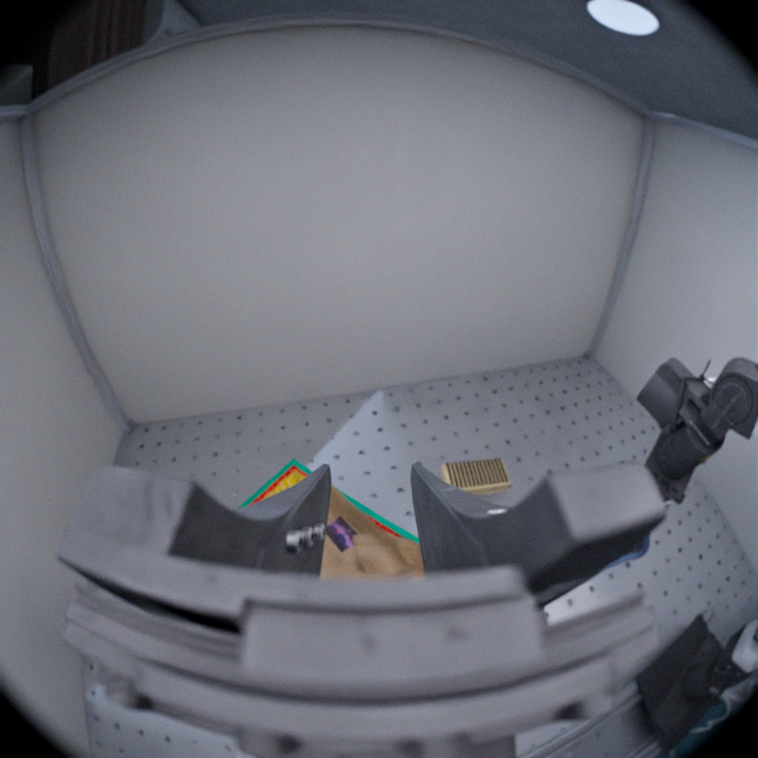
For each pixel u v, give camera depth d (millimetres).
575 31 797
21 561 219
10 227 251
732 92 443
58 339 426
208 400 691
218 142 386
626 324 757
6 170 196
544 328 804
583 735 188
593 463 607
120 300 491
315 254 556
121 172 354
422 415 727
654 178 520
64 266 403
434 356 772
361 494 572
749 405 165
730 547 367
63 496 377
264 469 606
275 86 352
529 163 516
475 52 357
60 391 424
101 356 542
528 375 841
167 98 306
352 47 331
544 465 613
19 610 168
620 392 796
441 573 90
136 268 468
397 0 866
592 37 785
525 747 211
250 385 696
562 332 831
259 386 704
